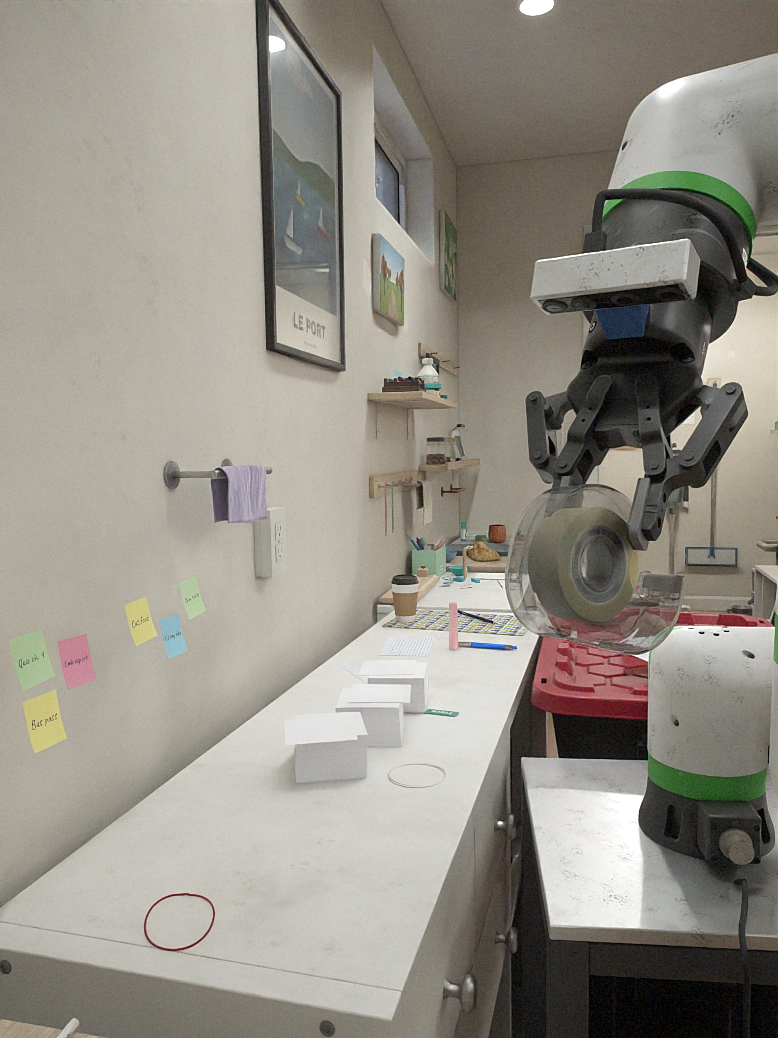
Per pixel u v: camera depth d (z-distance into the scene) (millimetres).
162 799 956
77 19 901
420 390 2126
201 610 994
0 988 679
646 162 522
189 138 1155
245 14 1342
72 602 896
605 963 791
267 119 1394
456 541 3374
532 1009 1214
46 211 850
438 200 3100
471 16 2298
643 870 889
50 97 856
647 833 966
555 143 3267
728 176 505
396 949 663
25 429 819
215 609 1243
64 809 885
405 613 1871
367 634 1788
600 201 469
